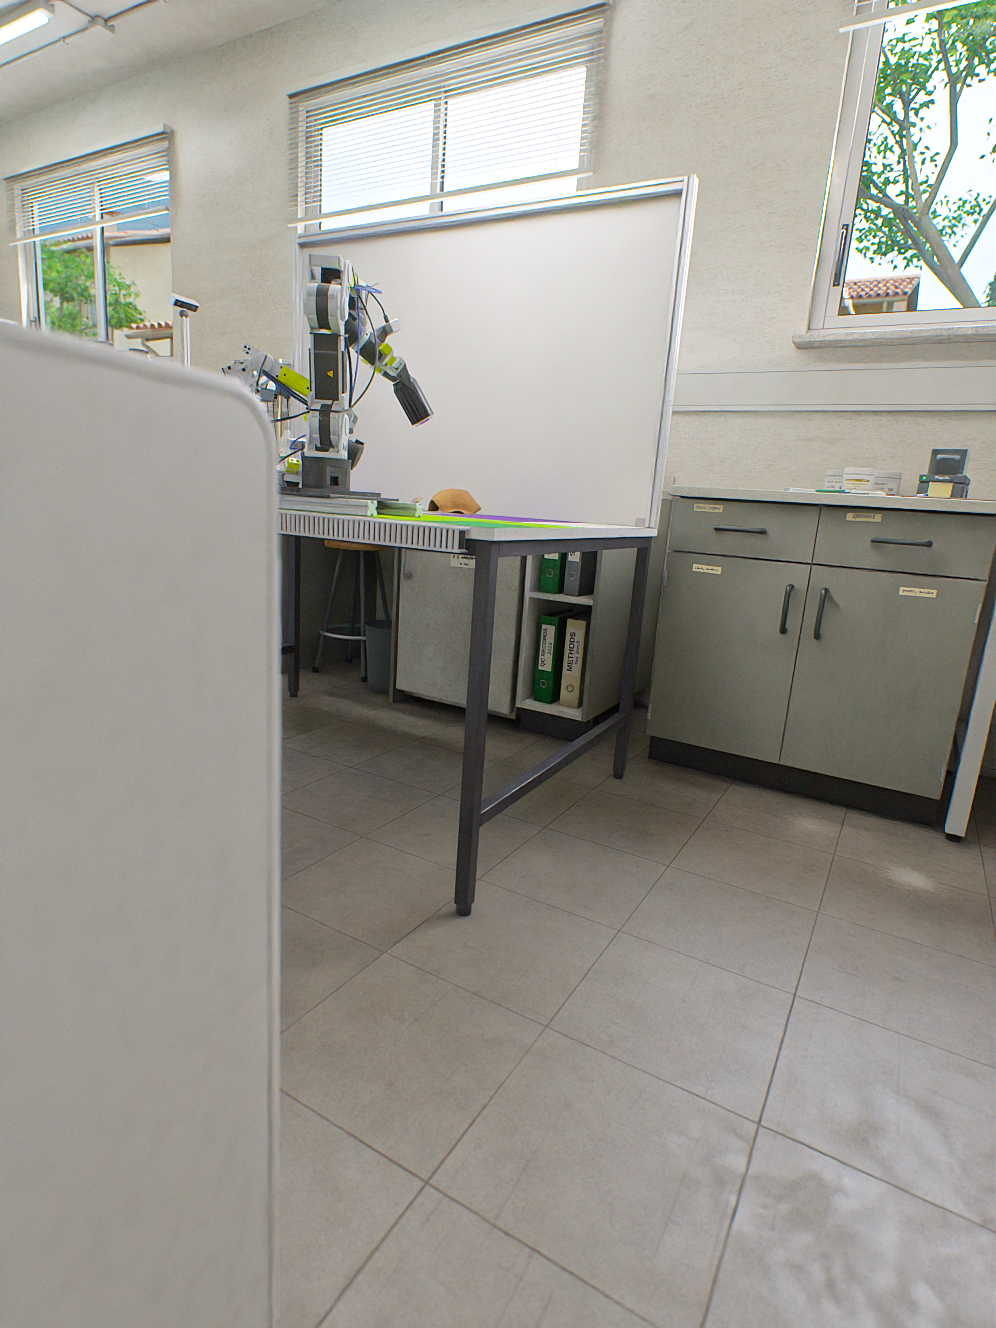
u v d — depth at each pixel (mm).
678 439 2881
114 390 348
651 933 1443
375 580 3692
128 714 383
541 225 2136
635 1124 991
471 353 2313
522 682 2595
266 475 462
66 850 358
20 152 4722
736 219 2653
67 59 3970
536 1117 992
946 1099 1072
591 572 2535
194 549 412
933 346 2413
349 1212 843
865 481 2309
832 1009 1254
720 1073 1092
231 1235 545
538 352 2203
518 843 1785
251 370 1754
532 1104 1013
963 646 1894
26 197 4843
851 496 1945
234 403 426
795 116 2509
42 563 325
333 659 3520
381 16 3253
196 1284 512
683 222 1923
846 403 2528
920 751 1983
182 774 428
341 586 3481
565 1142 956
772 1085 1076
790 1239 847
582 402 2161
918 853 1882
